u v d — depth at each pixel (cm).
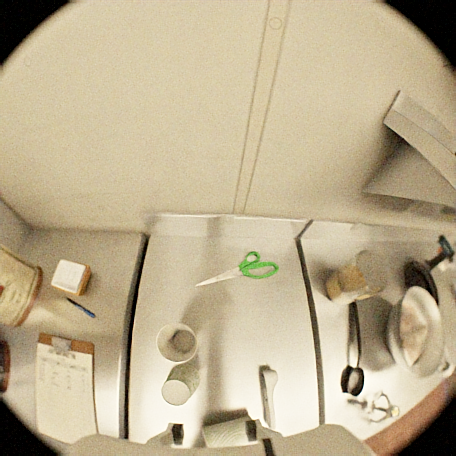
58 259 42.4
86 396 22.4
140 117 23.3
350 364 32.6
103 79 16.3
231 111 23.8
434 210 42.3
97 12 7.7
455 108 12.3
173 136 27.3
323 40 12.7
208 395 28.6
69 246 45.7
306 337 37.8
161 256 48.0
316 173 34.4
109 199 39.7
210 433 19.9
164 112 23.2
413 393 22.9
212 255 49.8
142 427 21.5
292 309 42.2
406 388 24.7
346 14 8.6
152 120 24.1
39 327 29.0
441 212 41.6
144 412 24.0
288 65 16.9
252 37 13.8
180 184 37.3
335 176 34.7
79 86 16.0
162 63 16.4
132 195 39.2
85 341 30.9
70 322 32.7
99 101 19.2
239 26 12.5
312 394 28.7
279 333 38.4
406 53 9.7
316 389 29.4
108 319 35.8
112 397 24.5
